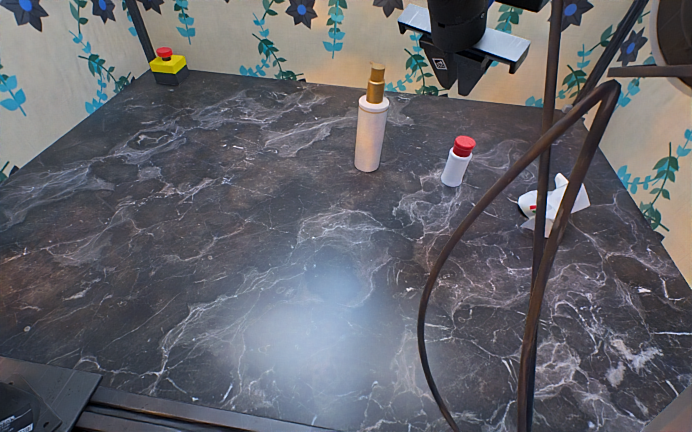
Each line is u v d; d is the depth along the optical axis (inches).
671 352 18.03
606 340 18.35
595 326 18.89
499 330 18.50
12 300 18.57
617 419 15.70
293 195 25.23
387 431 15.00
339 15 32.58
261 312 18.67
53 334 17.37
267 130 31.05
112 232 22.12
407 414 15.50
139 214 23.30
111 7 32.43
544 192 6.31
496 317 19.03
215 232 22.47
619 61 30.20
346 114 33.57
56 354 16.70
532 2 13.21
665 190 23.68
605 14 29.37
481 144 30.88
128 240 21.72
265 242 22.05
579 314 19.36
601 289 20.59
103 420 13.50
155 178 25.91
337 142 30.18
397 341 17.84
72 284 19.39
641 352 17.96
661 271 21.72
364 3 31.52
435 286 20.27
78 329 17.60
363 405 15.68
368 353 17.35
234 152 28.57
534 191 24.76
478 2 11.95
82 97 30.64
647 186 25.27
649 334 18.69
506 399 16.10
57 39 27.61
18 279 19.47
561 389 16.51
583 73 33.11
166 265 20.53
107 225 22.51
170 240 21.86
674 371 17.34
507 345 17.93
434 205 25.09
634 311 19.64
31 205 23.47
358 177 26.96
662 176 24.08
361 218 23.88
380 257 21.59
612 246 23.02
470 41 13.53
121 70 34.73
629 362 17.57
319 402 15.69
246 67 37.87
